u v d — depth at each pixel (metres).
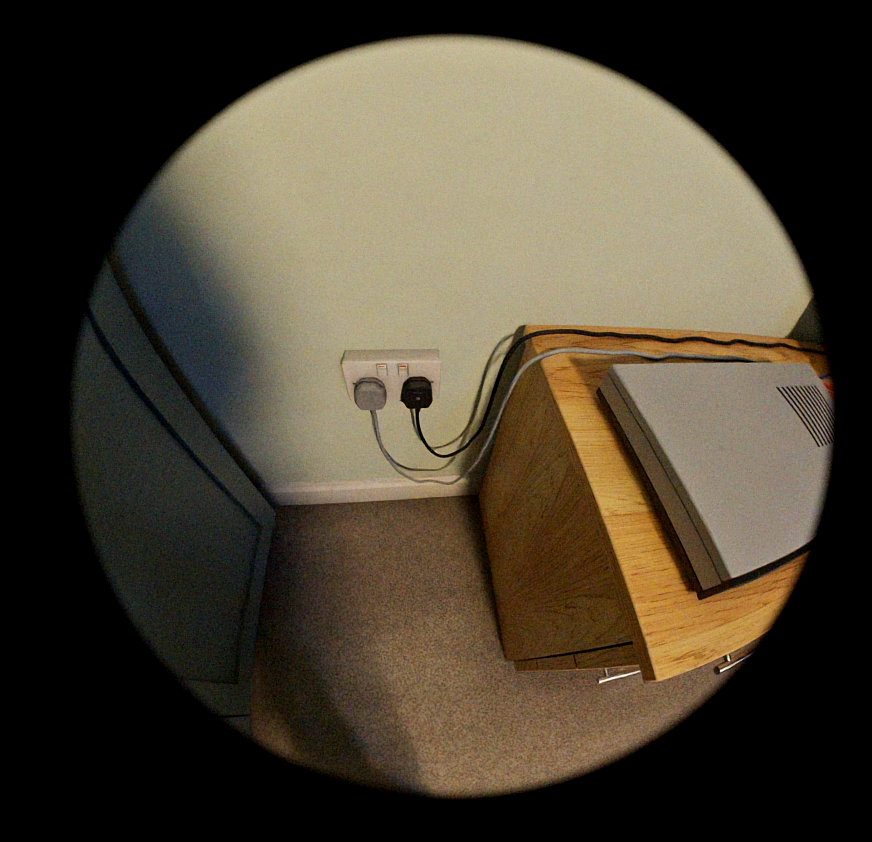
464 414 0.642
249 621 0.565
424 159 0.313
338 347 0.487
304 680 0.597
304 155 0.295
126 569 0.301
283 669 0.605
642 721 0.574
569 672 0.642
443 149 0.308
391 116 0.280
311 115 0.268
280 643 0.635
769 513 0.242
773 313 0.510
